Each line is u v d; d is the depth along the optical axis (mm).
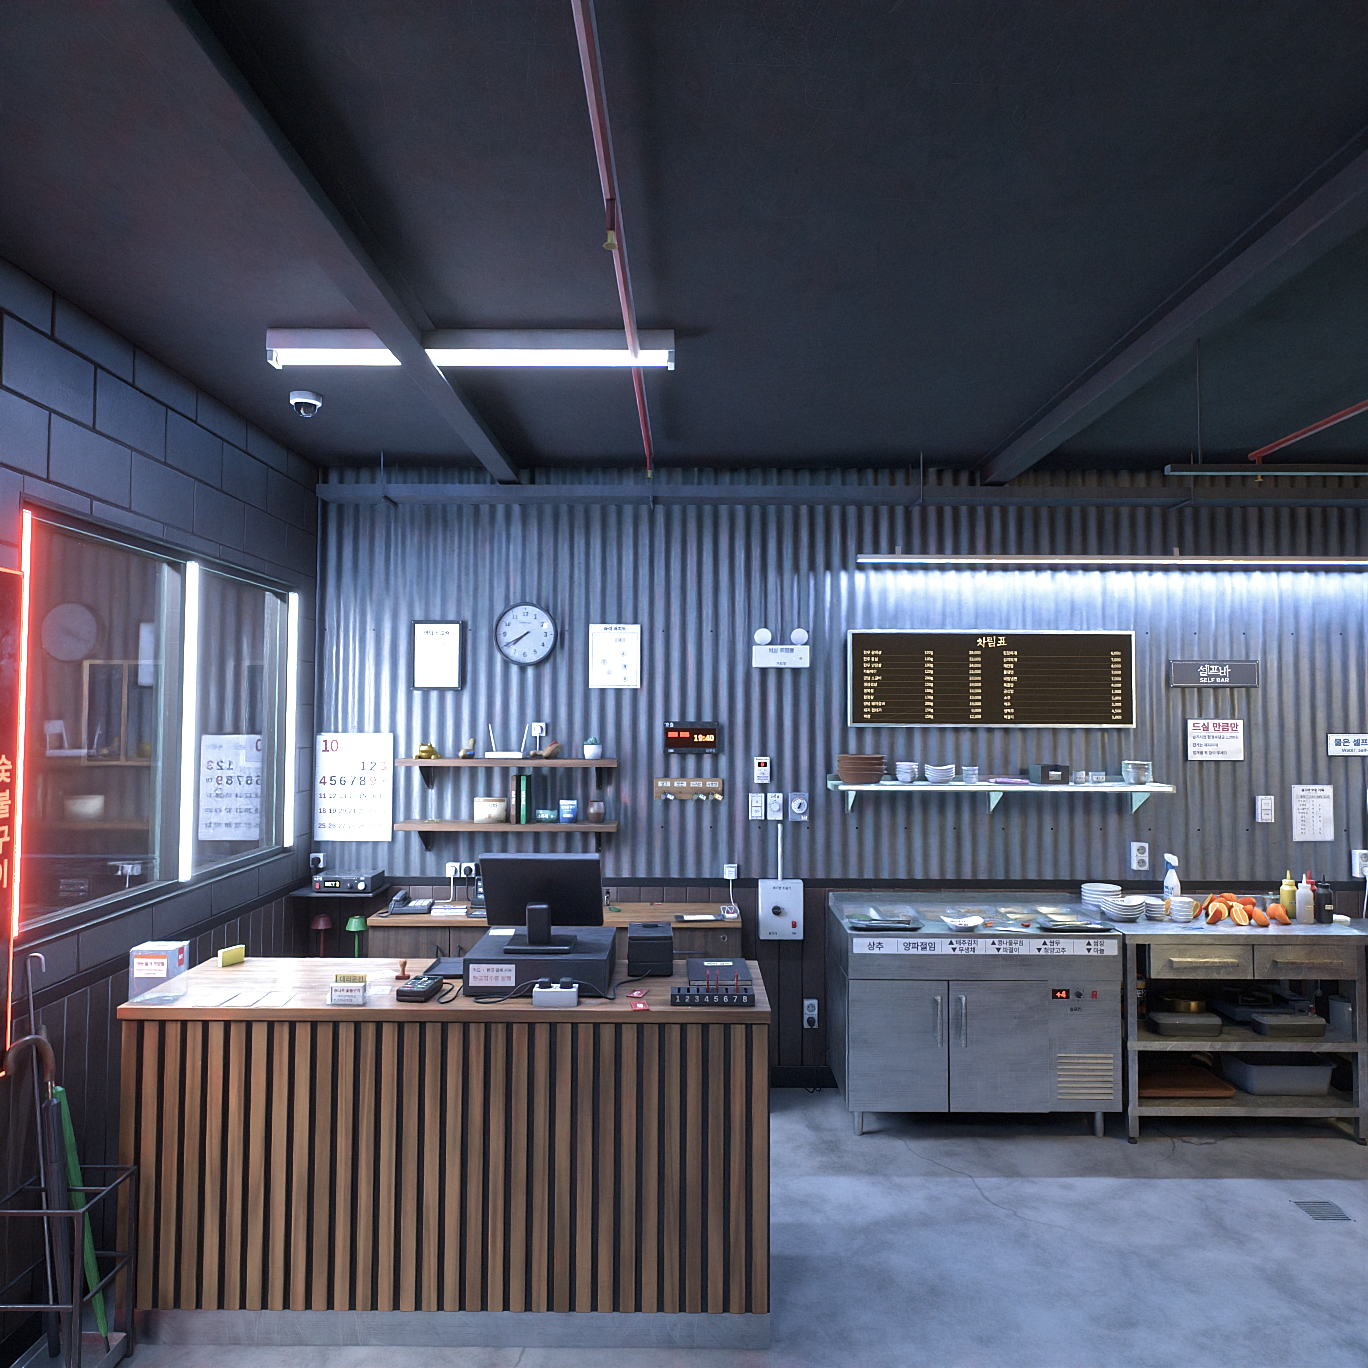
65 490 2792
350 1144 2701
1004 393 3575
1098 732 4623
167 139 2008
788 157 2063
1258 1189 3606
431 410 3810
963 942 3988
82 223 2357
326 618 4658
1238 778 4624
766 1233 2687
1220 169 2101
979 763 4631
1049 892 4566
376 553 4670
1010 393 3575
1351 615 4647
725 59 1754
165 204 2267
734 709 4648
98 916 3014
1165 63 1760
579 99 1871
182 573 3524
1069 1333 2762
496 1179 2696
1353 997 4020
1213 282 2591
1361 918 4548
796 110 1902
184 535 3451
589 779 4638
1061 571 4659
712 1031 2710
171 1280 2688
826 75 1797
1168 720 4636
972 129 1961
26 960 2626
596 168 2108
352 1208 2707
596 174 2132
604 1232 2689
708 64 1768
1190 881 4592
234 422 3828
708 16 1646
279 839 4381
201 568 3673
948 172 2117
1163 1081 4209
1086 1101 3981
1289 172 2111
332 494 4398
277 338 2992
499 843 4611
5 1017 2524
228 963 3154
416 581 4678
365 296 2468
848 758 4444
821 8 1626
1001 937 3989
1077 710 4565
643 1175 2695
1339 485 4670
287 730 4396
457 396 3256
